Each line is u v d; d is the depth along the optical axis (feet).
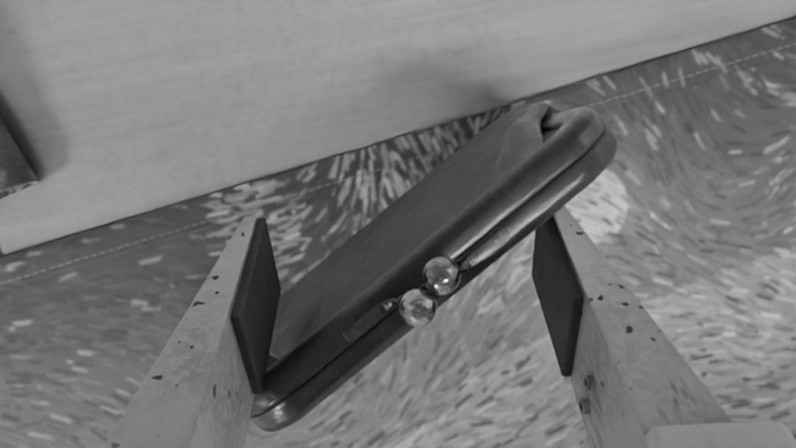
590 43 0.672
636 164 0.682
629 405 0.306
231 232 0.669
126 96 0.655
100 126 0.657
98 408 0.684
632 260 0.695
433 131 0.667
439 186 0.510
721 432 0.272
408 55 0.664
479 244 0.414
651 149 0.681
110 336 0.676
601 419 0.353
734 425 0.275
